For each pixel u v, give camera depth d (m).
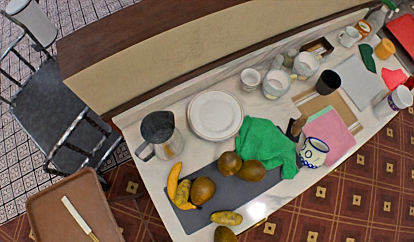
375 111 0.793
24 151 1.657
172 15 0.540
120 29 0.525
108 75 0.546
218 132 0.732
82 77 0.499
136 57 0.546
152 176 0.716
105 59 0.493
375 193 1.537
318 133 0.755
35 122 1.449
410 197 1.503
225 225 0.661
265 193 0.697
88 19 2.210
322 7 0.772
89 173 0.847
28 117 1.464
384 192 1.536
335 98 0.822
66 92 1.540
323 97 0.823
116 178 1.599
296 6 0.687
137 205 1.429
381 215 1.466
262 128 0.747
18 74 1.960
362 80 0.856
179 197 0.626
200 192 0.629
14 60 2.034
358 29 0.883
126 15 0.543
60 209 0.788
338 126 0.762
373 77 0.864
